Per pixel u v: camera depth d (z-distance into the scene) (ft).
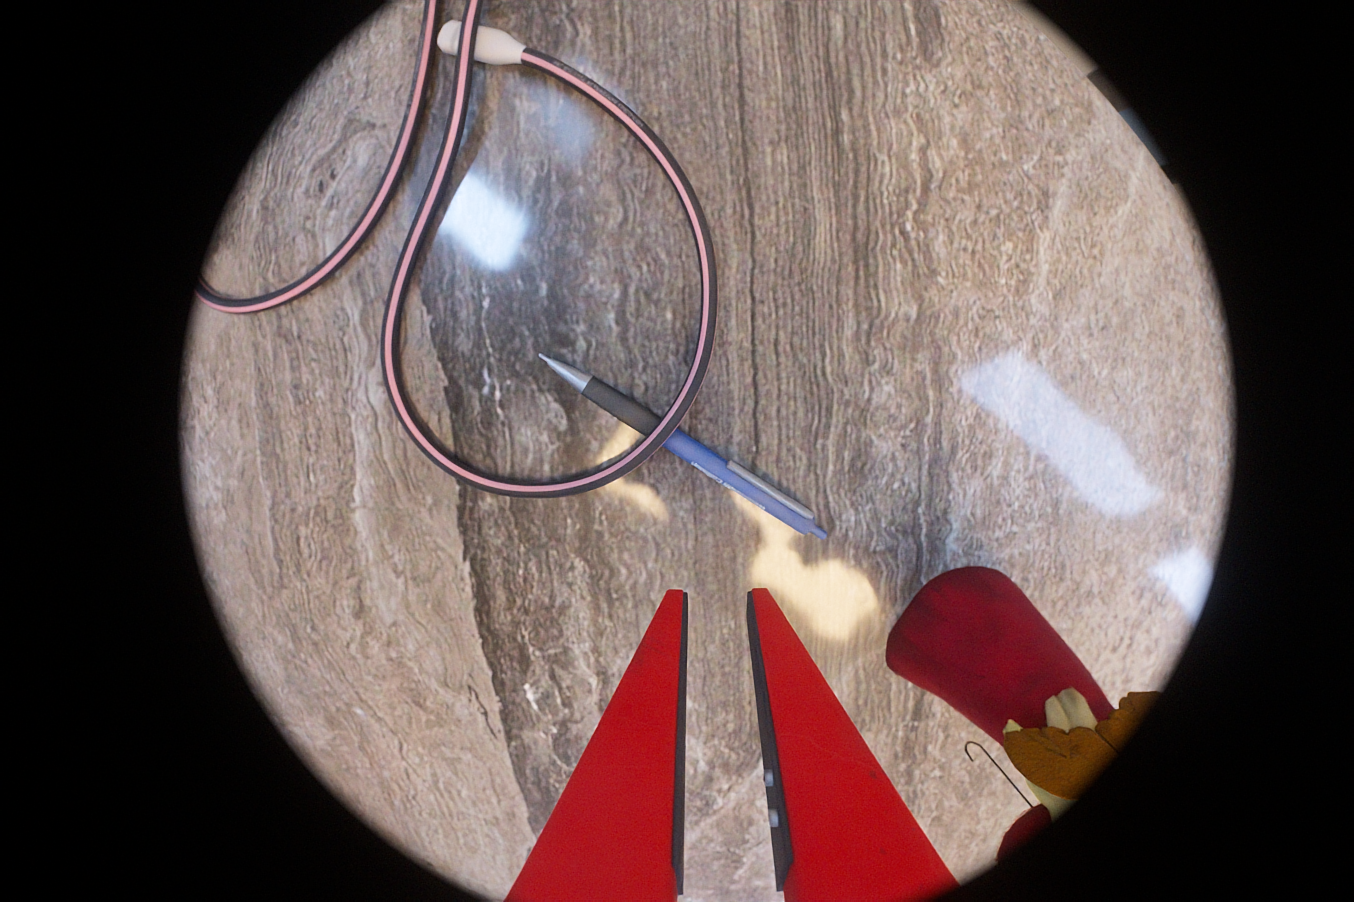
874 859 0.189
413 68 0.555
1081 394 0.680
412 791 0.705
